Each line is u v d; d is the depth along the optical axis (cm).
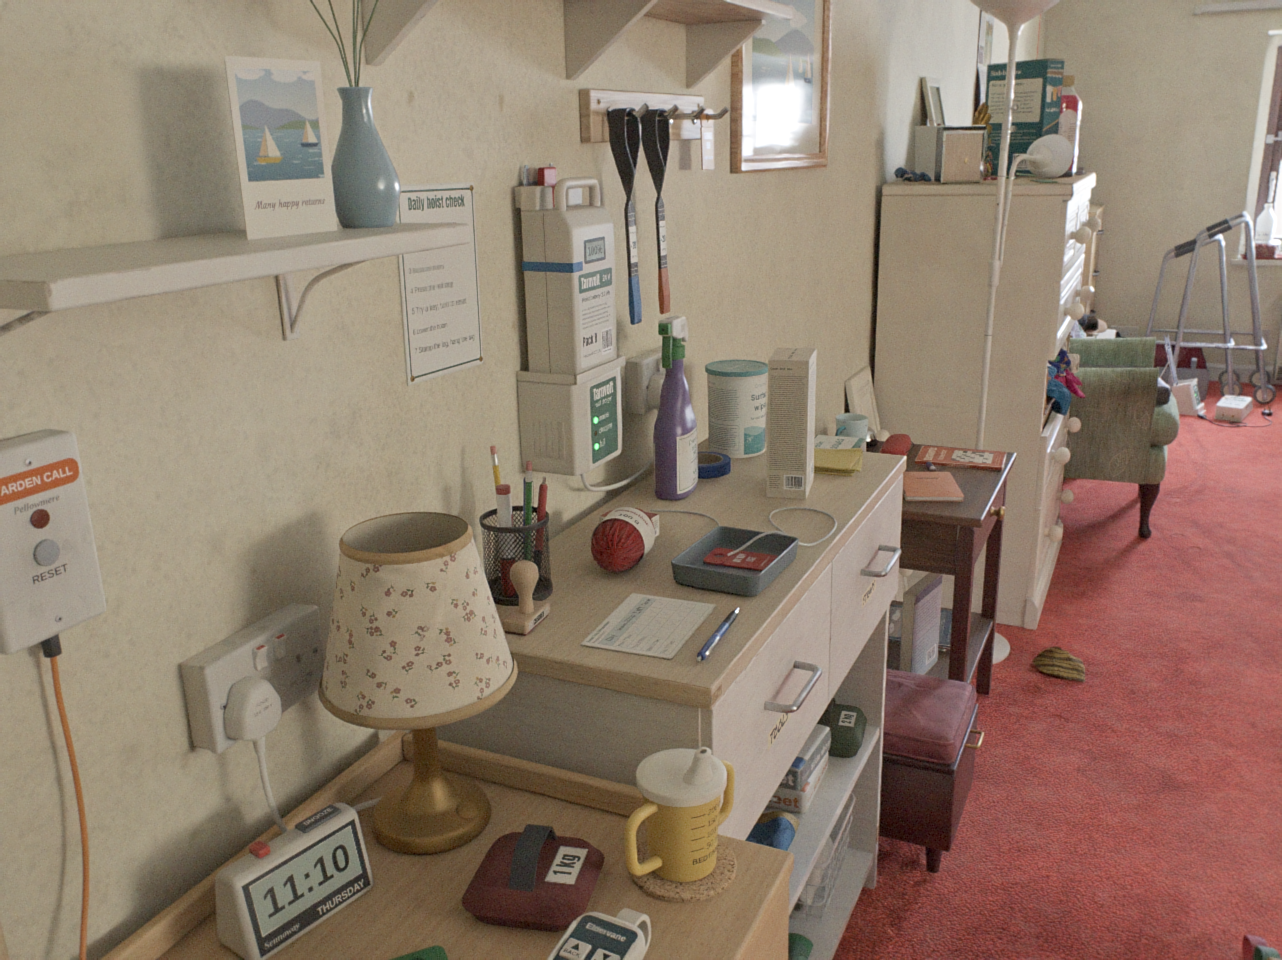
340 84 107.6
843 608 157.4
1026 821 229.9
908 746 206.8
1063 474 387.6
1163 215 610.9
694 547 139.7
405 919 97.3
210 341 96.2
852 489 169.4
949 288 301.6
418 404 124.5
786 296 241.9
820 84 245.5
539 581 136.1
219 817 103.3
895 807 211.3
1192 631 314.5
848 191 278.7
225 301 97.3
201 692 96.5
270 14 98.6
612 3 141.0
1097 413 375.6
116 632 90.5
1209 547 376.6
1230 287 606.9
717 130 196.0
